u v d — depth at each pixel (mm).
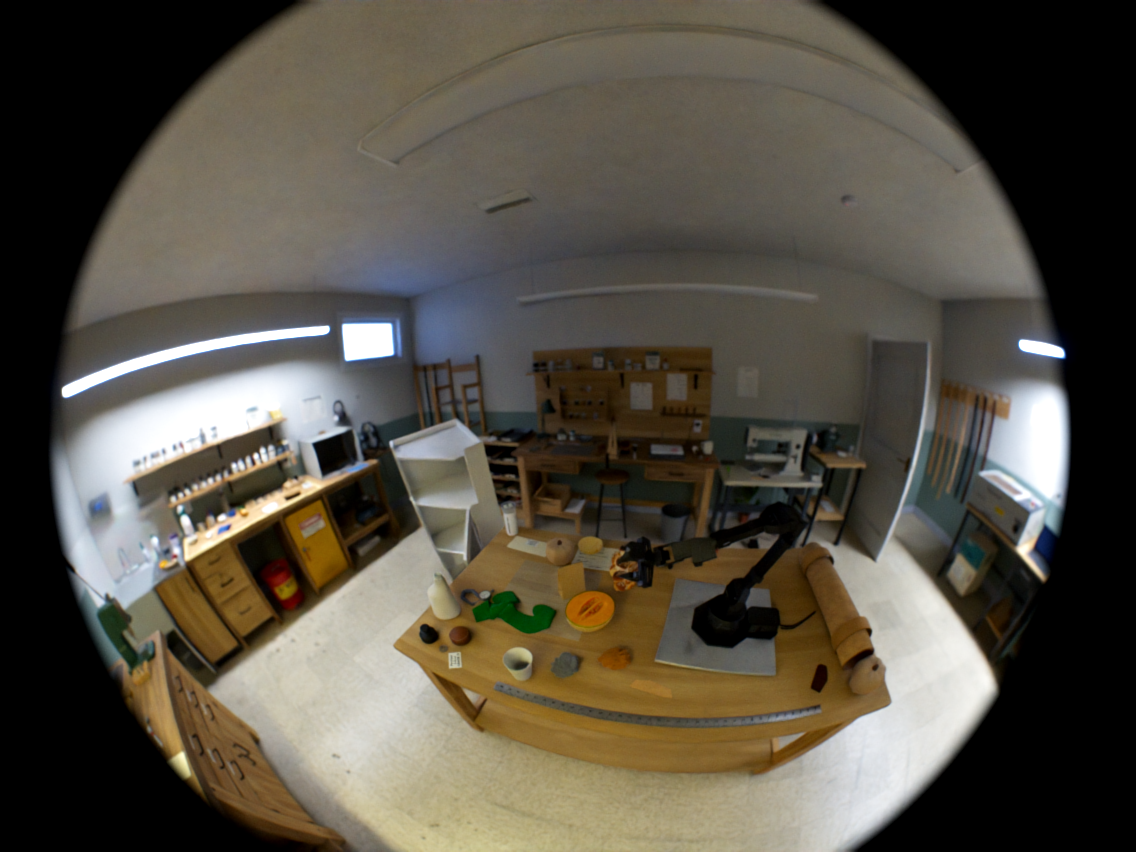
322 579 1802
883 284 1408
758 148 634
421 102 433
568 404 2994
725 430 2538
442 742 835
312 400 2219
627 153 898
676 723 436
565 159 968
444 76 357
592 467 3127
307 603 1596
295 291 1804
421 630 715
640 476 2971
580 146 862
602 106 587
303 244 1123
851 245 1137
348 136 478
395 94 369
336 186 752
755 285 2046
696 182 1068
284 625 1287
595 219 1687
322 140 426
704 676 556
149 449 584
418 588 2026
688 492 2837
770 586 814
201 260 559
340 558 2028
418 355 3510
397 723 884
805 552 821
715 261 2114
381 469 3149
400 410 3422
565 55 310
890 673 510
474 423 3262
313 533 1794
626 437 2864
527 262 2632
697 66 277
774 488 2488
